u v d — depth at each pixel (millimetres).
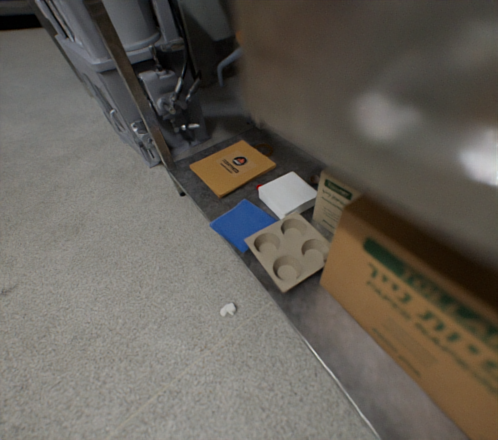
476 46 104
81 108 1930
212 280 935
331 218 777
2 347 861
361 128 109
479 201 127
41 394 767
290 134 215
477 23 102
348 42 139
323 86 164
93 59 1066
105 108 1404
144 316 871
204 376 743
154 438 677
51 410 741
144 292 928
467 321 366
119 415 713
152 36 1184
